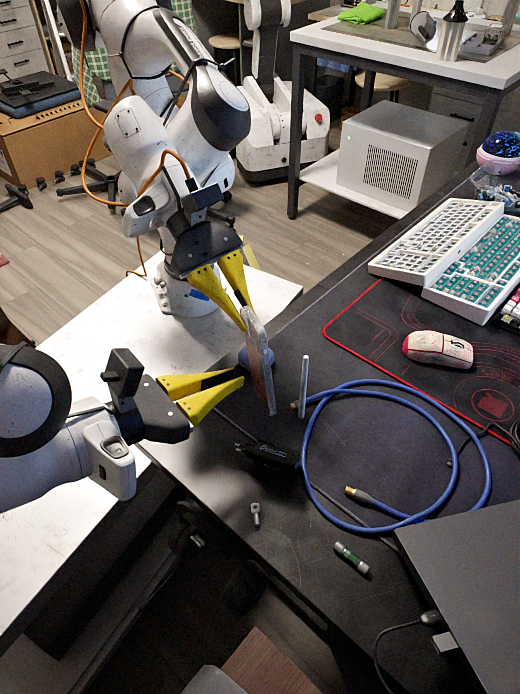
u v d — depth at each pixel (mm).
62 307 2160
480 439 794
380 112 2275
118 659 1224
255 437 802
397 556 669
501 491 730
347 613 620
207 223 717
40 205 2775
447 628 545
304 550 676
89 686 1095
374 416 828
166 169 682
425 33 1828
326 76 3462
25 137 2745
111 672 1205
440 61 1718
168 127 750
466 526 654
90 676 1083
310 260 2376
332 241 2486
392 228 1232
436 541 637
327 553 673
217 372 689
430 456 773
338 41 1906
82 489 903
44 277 2311
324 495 730
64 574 829
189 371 1101
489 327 969
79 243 2505
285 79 3240
